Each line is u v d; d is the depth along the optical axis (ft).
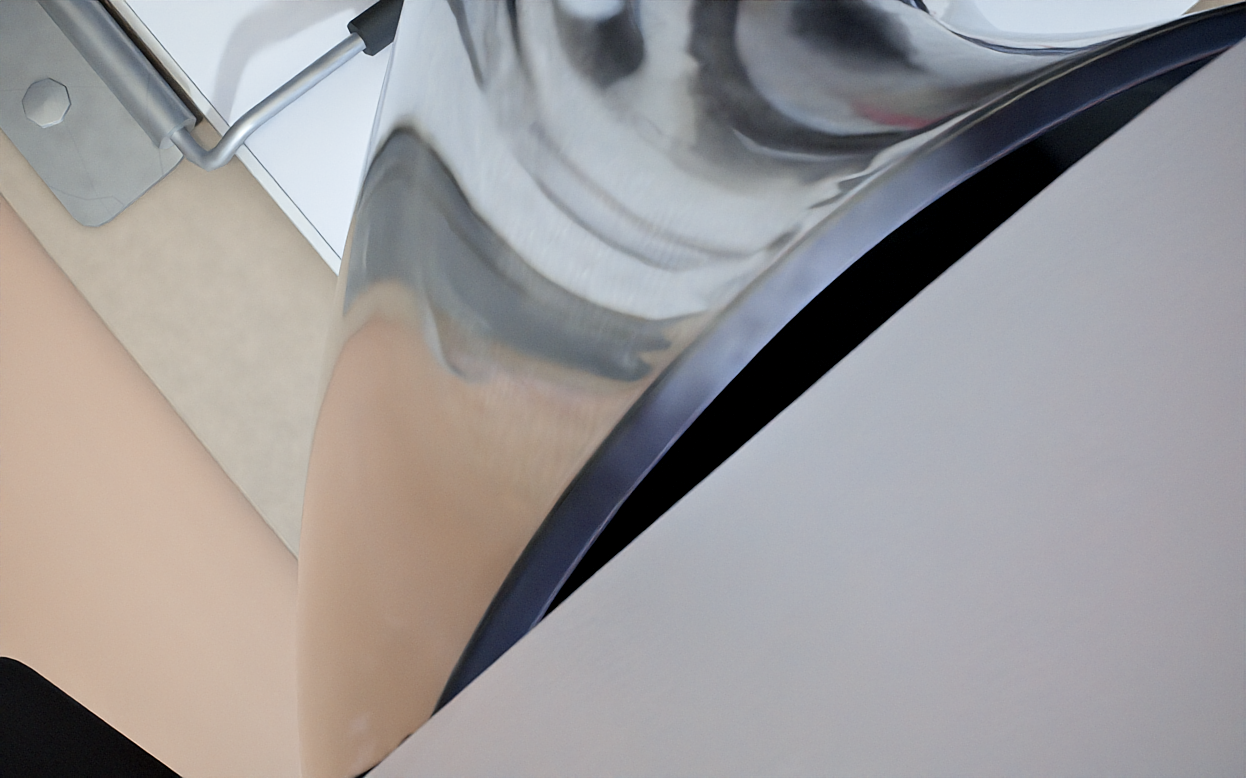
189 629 0.995
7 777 0.461
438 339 0.455
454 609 0.375
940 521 0.175
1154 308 0.175
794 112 0.397
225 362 1.000
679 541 0.217
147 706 0.990
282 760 0.986
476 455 0.397
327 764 0.432
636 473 0.350
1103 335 0.178
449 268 0.477
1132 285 0.181
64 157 1.010
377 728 0.397
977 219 0.599
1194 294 0.172
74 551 1.000
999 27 1.011
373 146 0.620
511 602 0.360
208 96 1.008
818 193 0.345
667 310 0.359
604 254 0.404
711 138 0.414
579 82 0.499
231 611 0.996
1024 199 0.557
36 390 1.010
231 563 0.999
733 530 0.207
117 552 0.999
